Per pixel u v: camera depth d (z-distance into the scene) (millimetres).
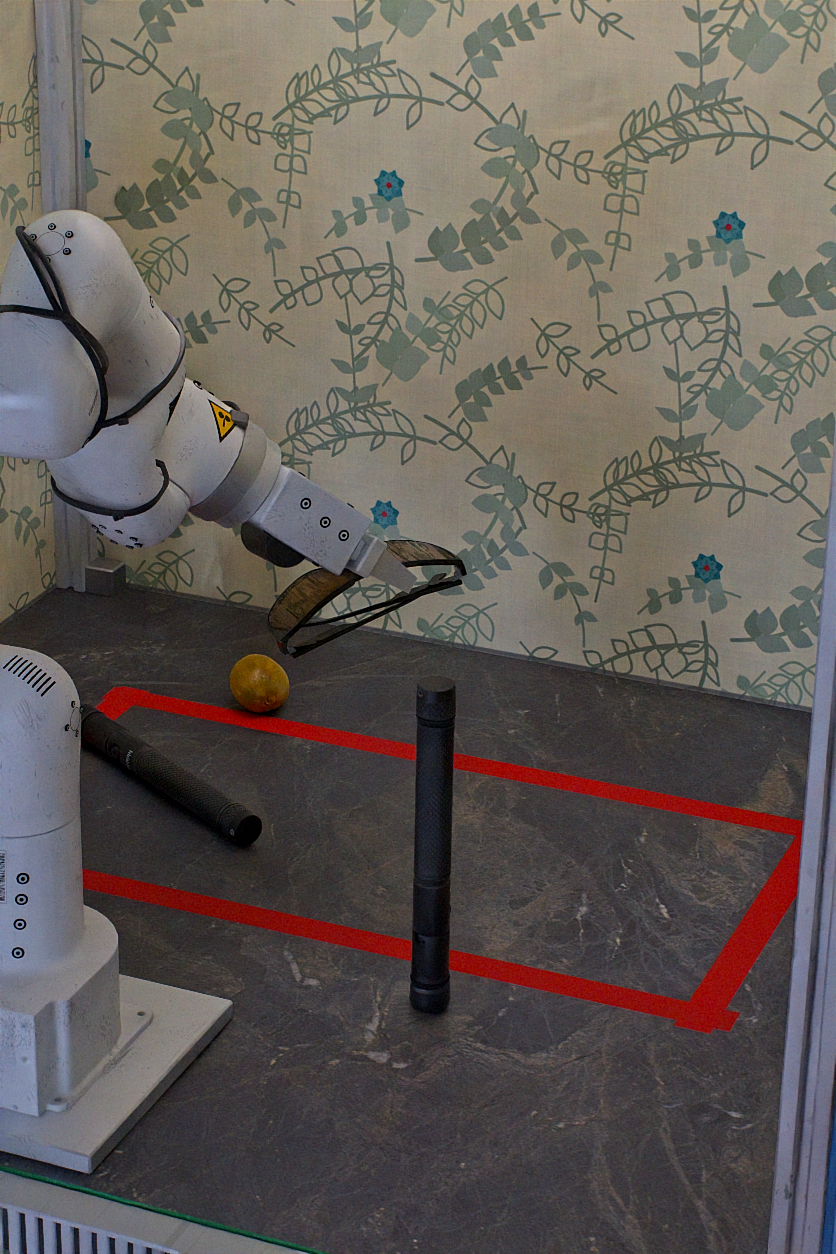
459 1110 1829
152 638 2514
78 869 1808
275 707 2369
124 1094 1813
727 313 2291
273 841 2165
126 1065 1844
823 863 1466
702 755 2316
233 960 1999
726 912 2075
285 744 2321
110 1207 1730
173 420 1931
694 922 2061
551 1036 1914
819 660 1416
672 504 2374
